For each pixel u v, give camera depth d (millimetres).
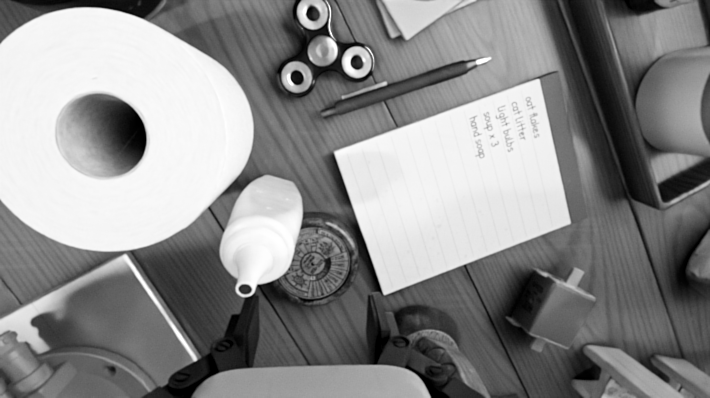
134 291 295
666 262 368
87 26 176
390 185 310
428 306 338
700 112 270
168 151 191
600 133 334
